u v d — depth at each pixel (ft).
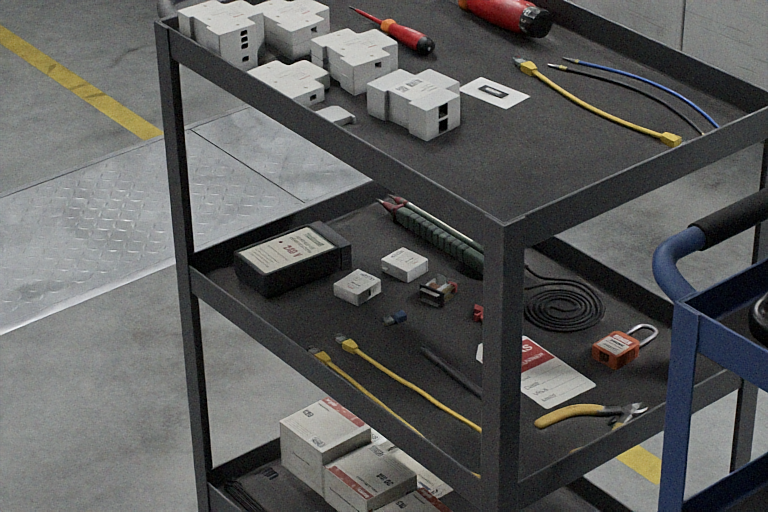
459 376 6.792
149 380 9.905
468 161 6.099
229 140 12.212
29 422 9.602
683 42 12.139
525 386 6.783
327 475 7.887
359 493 7.728
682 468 5.264
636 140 6.204
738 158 11.902
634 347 6.890
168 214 11.395
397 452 8.152
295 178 11.757
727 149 6.109
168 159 7.133
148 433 9.503
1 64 13.289
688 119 6.302
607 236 11.100
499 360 5.789
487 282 5.692
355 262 7.549
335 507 7.931
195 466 7.943
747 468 5.628
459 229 5.731
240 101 12.719
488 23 7.029
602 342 6.915
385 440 8.131
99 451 9.381
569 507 7.919
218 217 11.353
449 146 6.190
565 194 5.901
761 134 6.198
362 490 7.745
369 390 6.785
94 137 12.302
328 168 11.862
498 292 5.663
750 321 5.029
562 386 6.779
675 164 5.958
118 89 12.911
